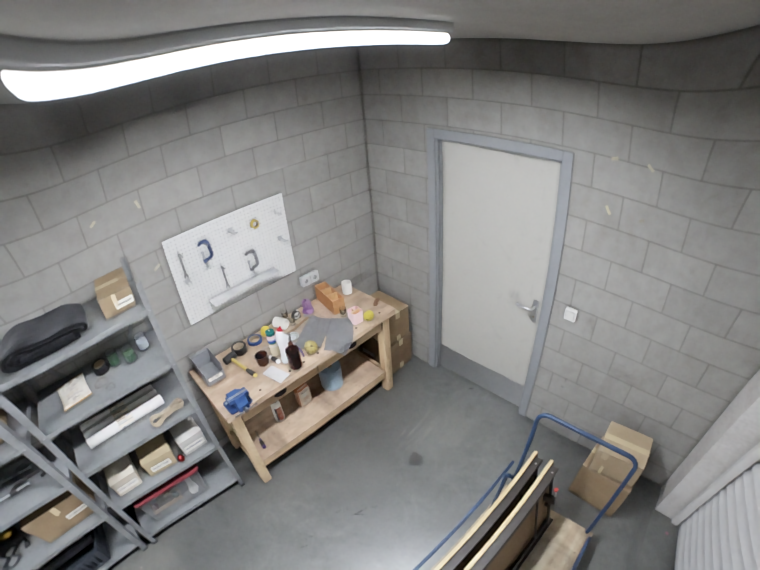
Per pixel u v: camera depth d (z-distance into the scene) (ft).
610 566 6.208
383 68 8.525
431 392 11.305
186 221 7.389
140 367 6.457
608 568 6.184
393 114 9.001
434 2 2.247
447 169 8.861
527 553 6.249
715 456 5.601
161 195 6.802
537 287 8.446
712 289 5.275
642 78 4.807
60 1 1.126
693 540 5.872
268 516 8.123
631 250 6.262
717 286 5.195
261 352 8.624
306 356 8.754
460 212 9.152
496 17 3.004
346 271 11.231
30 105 4.607
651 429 7.161
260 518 8.066
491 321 9.903
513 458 9.036
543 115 6.435
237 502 8.432
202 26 2.024
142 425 6.768
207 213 7.677
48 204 5.202
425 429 10.183
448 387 11.407
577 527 6.610
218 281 8.317
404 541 7.466
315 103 8.562
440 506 8.162
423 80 7.941
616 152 5.722
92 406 5.564
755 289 4.805
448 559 5.004
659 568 6.093
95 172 5.654
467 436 9.833
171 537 7.417
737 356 5.323
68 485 5.461
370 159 10.259
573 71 5.585
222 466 8.954
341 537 7.643
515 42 6.060
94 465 5.830
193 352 8.467
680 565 5.937
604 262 6.798
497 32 4.835
